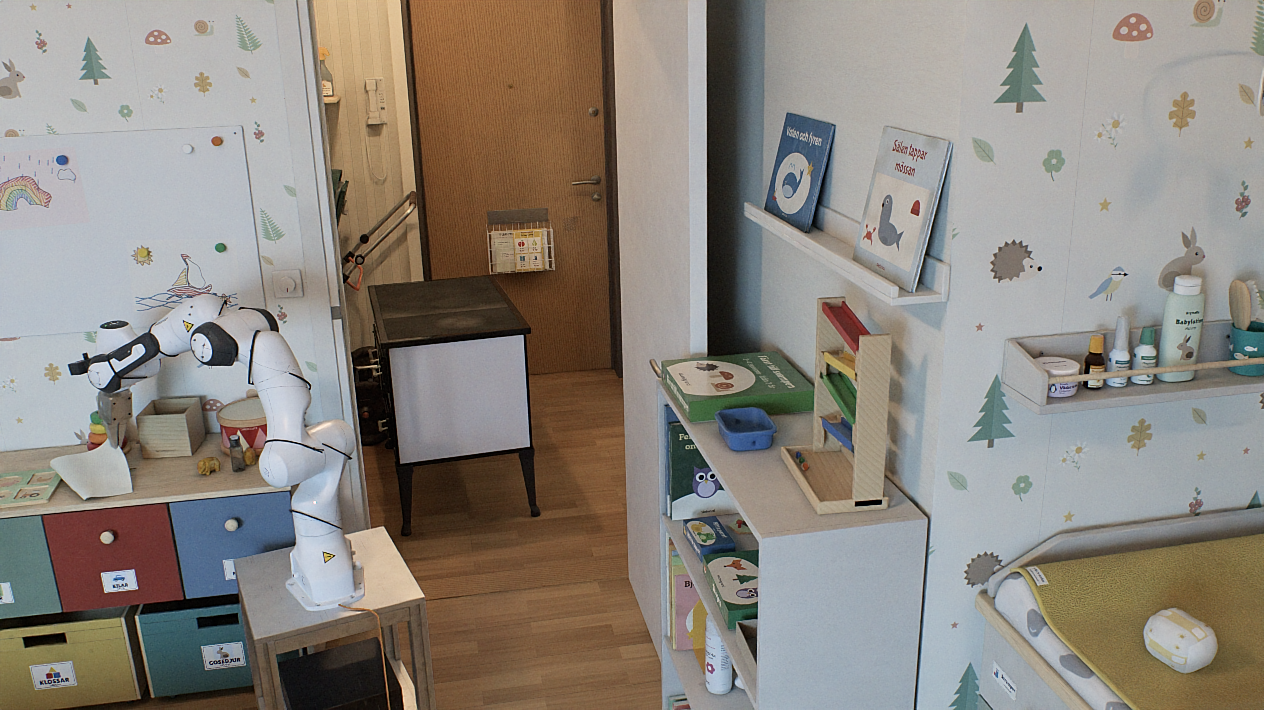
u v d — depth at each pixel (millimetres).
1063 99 1545
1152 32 1541
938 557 1747
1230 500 1836
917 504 1771
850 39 1885
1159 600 1638
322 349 3158
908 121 1686
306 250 3061
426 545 3851
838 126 1975
